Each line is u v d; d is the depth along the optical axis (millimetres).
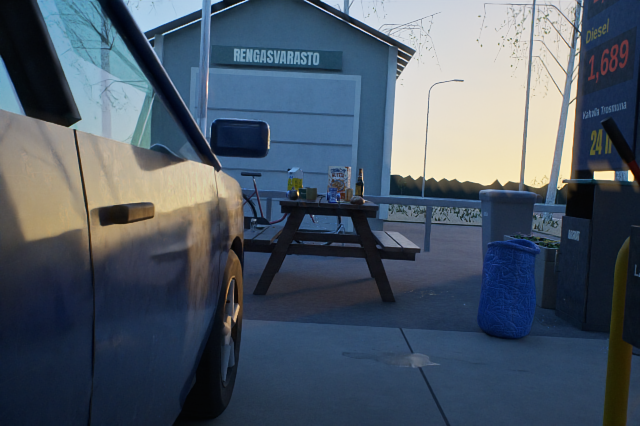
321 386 2686
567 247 4377
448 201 8544
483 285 3824
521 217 6252
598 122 5345
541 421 2411
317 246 4742
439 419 2376
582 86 5730
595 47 5489
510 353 3399
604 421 1968
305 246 4744
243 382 2685
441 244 9739
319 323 3880
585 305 4059
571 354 3446
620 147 1543
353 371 2925
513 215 6252
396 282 5685
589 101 5556
